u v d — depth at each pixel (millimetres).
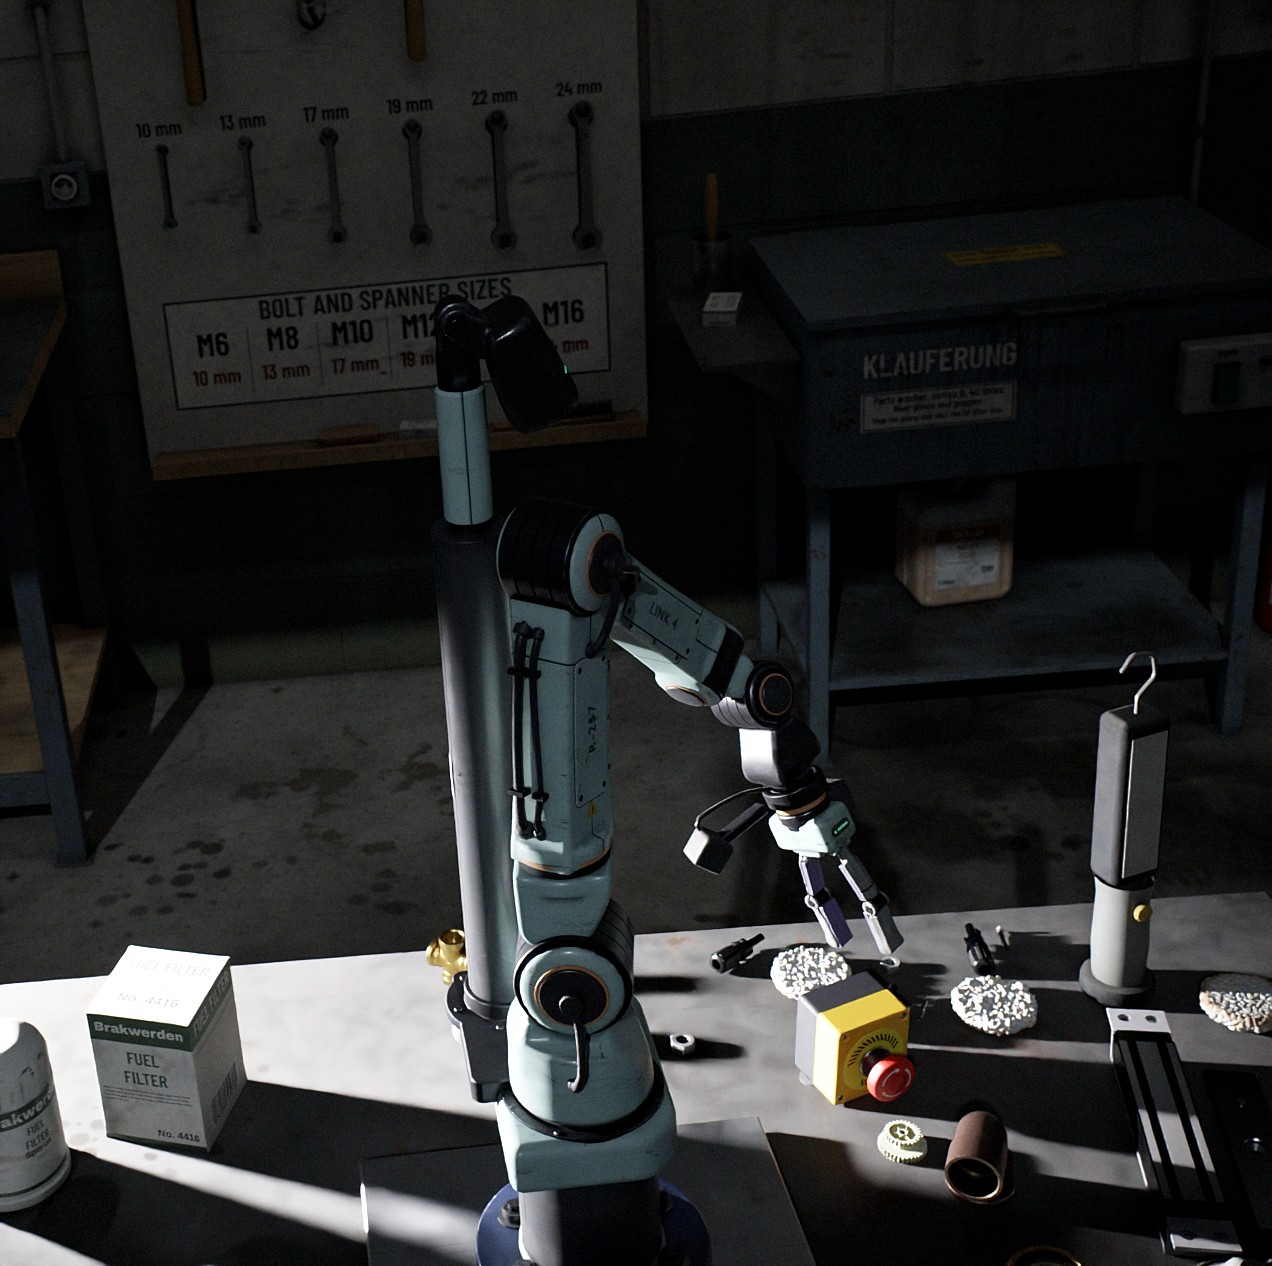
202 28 3648
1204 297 3299
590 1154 1323
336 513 4072
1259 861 3295
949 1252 1470
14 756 3632
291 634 4188
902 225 3768
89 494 4017
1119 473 4030
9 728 3734
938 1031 1696
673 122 3739
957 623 3793
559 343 3895
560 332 3886
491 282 3845
